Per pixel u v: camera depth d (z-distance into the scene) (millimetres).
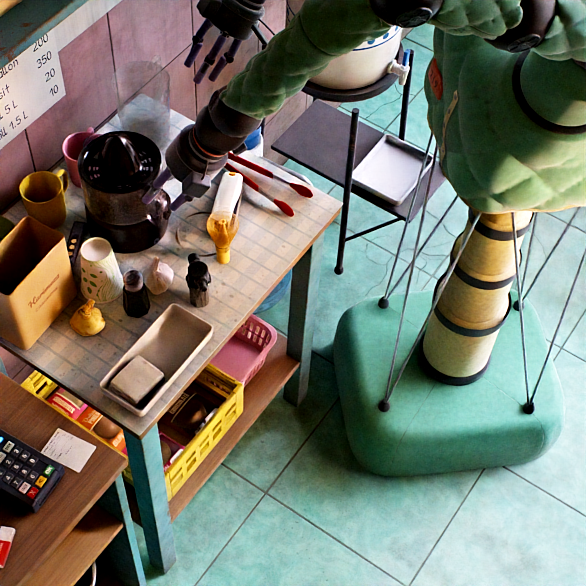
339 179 2644
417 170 2667
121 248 1890
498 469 2525
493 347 2510
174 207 1642
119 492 1771
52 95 1909
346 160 2682
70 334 1805
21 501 1593
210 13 1644
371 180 2641
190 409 2295
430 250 2904
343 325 2565
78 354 1782
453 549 2403
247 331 2414
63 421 1708
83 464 1664
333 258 2874
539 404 2424
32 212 1891
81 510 1621
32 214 1898
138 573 2104
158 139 2077
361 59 2311
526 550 2409
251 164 2019
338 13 1213
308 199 2002
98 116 2086
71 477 1651
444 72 1720
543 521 2452
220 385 2296
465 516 2451
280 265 1908
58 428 1699
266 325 2356
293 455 2526
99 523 1882
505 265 2101
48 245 1774
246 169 2040
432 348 2392
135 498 2210
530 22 1274
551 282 2856
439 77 1755
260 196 2002
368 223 2951
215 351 1811
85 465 1664
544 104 1534
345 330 2548
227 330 1822
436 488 2489
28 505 1591
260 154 2378
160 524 2118
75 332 1808
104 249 1782
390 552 2393
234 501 2450
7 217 1948
